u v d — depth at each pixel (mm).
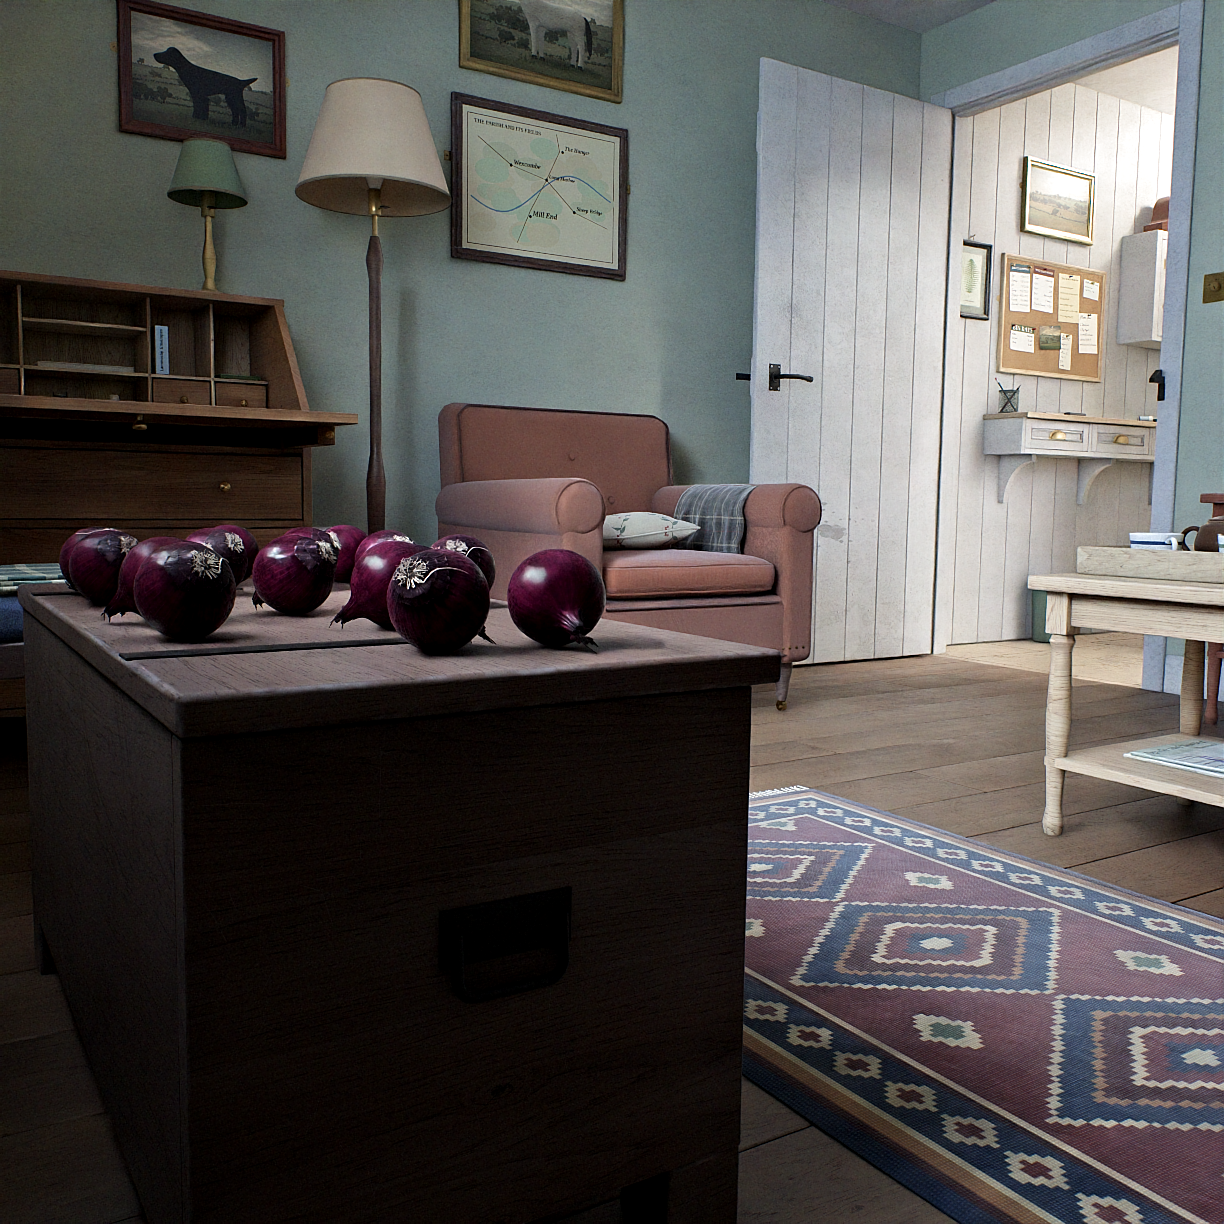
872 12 4166
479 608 813
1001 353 4717
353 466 3308
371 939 727
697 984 873
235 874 677
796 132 3827
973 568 4766
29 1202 939
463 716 748
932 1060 1182
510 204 3486
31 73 2791
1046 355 4880
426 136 2927
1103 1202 945
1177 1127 1060
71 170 2856
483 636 860
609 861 820
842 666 4086
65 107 2836
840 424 4044
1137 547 1999
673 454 3905
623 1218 929
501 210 3472
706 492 3372
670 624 2913
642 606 2868
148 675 716
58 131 2833
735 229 3962
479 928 766
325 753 700
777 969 1407
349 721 695
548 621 845
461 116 3365
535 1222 922
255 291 3119
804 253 3889
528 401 3592
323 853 705
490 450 3313
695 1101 882
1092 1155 1013
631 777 824
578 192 3607
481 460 3296
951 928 1551
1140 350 5244
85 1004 1043
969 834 2024
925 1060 1182
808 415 3961
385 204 3183
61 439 2865
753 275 4021
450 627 801
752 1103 1109
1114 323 5126
